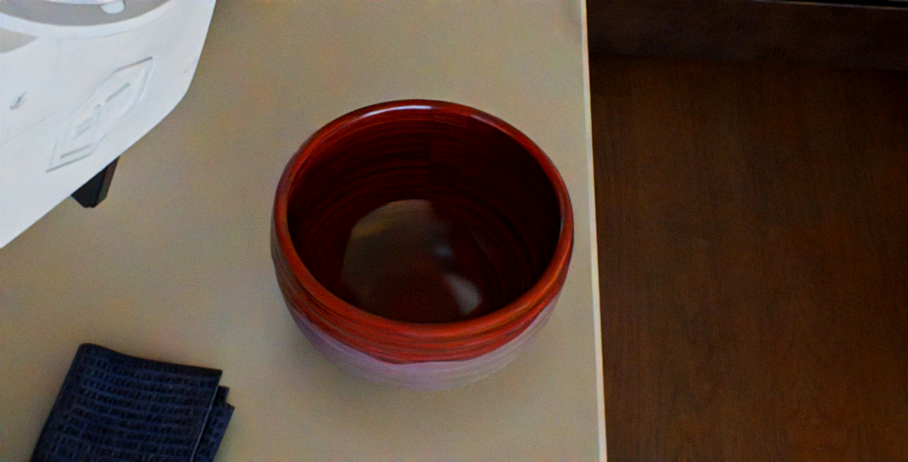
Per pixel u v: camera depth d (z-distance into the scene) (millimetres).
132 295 731
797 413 1761
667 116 2026
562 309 731
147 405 681
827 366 1799
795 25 2032
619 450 1728
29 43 372
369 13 846
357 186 722
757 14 2021
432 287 718
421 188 729
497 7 850
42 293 731
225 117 799
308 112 802
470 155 714
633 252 1893
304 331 666
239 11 845
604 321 1831
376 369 648
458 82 816
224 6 847
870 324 1836
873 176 1972
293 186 679
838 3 2002
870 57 2067
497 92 813
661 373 1789
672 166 1975
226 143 788
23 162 415
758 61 2085
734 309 1845
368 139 708
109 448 668
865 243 1908
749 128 2016
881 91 2060
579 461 683
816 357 1807
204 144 788
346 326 634
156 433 673
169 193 768
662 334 1822
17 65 375
